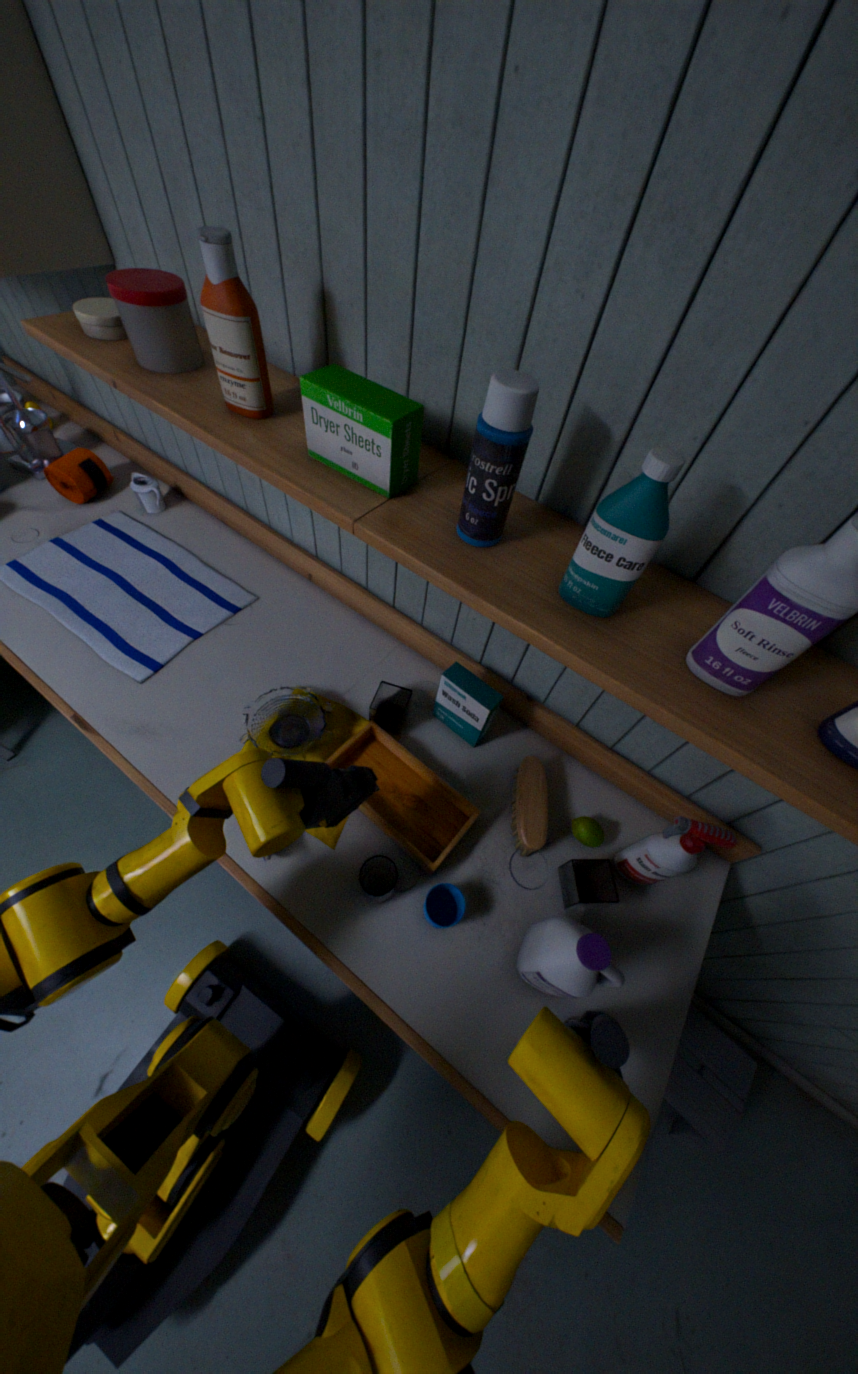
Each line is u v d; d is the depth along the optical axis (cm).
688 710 49.6
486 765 100.2
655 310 47.4
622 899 87.6
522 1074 42.6
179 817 51.8
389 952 77.3
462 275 56.2
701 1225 126.4
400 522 61.9
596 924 84.3
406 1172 124.5
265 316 78.5
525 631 54.1
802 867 85.6
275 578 124.2
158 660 103.7
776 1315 118.7
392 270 60.8
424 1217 45.9
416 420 59.5
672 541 61.5
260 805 50.6
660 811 97.5
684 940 84.8
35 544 119.5
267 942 150.7
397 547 58.8
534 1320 112.8
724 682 50.5
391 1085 134.4
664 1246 123.1
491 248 52.6
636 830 96.1
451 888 80.7
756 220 39.7
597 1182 37.3
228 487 123.0
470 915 82.3
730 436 50.4
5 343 150.0
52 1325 35.4
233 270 58.5
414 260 58.4
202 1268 100.2
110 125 72.7
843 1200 133.3
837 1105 139.4
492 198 49.6
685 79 37.3
